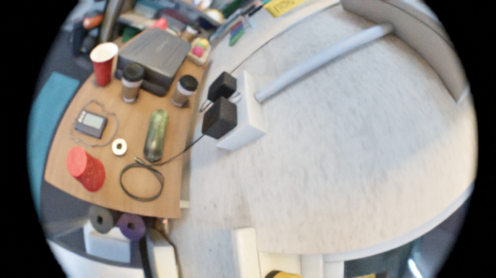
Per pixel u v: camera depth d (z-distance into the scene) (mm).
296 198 145
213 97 238
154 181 257
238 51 428
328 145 136
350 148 116
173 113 363
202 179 315
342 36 141
